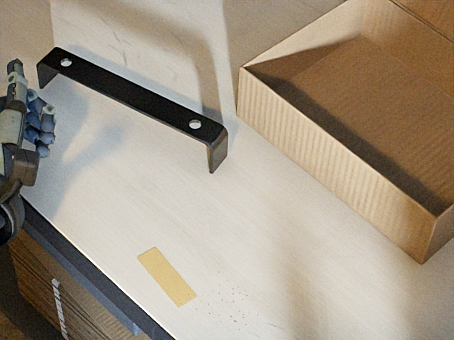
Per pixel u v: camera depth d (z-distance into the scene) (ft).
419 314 2.570
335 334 2.520
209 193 2.797
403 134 2.967
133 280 2.596
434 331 2.538
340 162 2.703
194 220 2.733
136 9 3.287
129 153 2.878
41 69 2.971
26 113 2.566
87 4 3.294
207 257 2.656
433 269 2.665
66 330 4.845
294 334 2.514
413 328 2.541
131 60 3.128
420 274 2.652
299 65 3.074
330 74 3.117
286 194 2.808
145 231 2.701
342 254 2.683
